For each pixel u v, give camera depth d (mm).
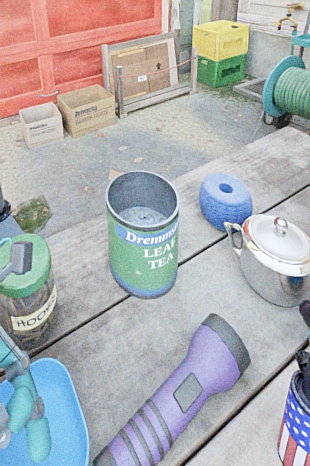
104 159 1912
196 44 2829
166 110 2428
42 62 2514
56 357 372
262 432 303
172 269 427
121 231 406
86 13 2594
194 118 2286
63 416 319
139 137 2107
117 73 2251
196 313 405
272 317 395
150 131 2166
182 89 2645
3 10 2284
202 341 339
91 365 362
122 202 496
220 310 406
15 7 2318
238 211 491
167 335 385
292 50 2407
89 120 2171
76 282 455
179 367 331
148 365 358
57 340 394
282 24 2568
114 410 325
